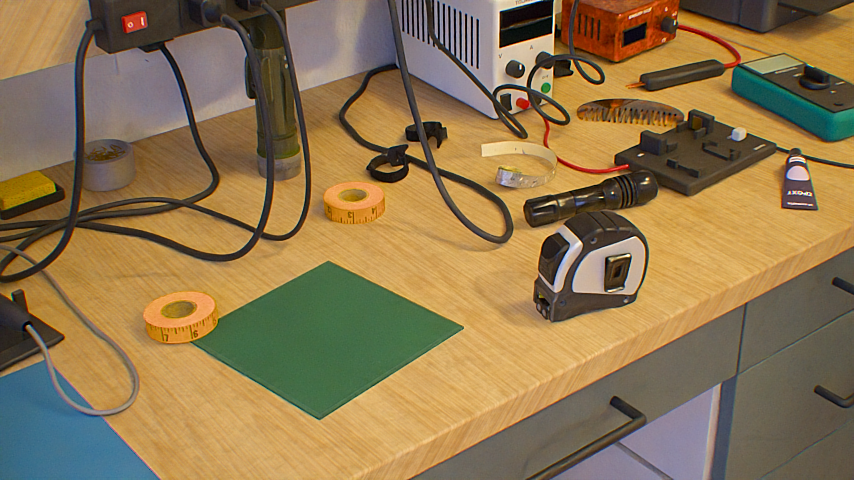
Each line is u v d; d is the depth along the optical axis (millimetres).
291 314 1108
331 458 940
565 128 1441
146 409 997
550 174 1317
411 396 1005
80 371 1043
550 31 1442
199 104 1474
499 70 1423
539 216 1227
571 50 1442
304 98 1531
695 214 1258
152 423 981
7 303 1031
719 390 1285
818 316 1313
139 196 1315
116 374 1039
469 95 1476
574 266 1069
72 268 1189
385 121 1468
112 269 1186
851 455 1498
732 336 1221
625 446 1441
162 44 1355
